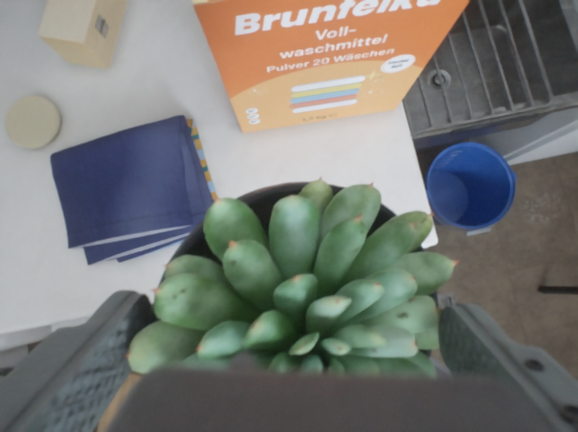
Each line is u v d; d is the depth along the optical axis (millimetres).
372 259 123
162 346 111
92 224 464
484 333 103
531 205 1454
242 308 120
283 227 112
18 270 477
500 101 1030
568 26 847
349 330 109
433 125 817
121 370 105
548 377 83
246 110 418
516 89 1033
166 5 514
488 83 1038
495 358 92
